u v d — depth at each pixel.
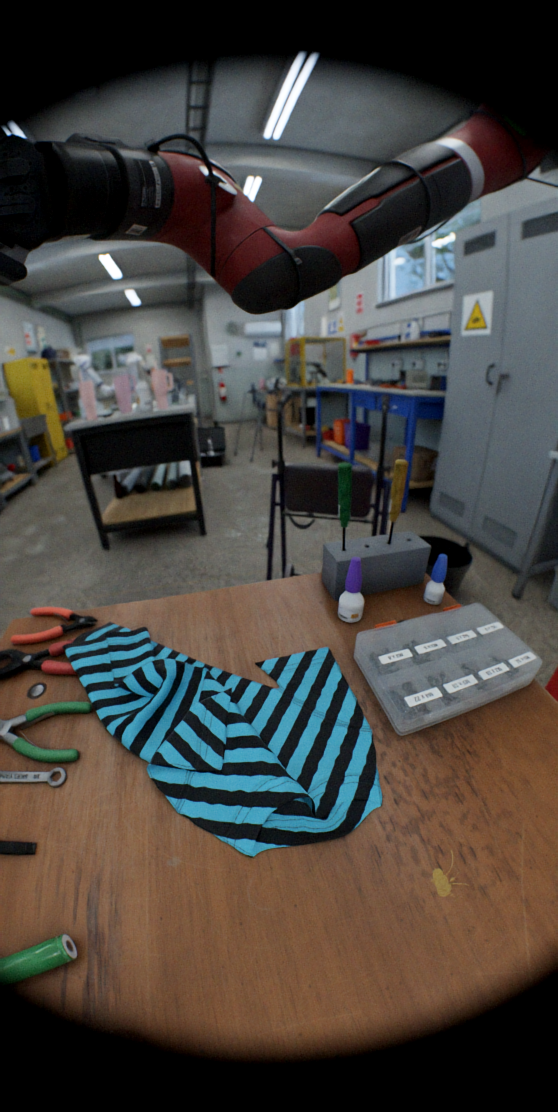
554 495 1.211
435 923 0.140
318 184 2.526
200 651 0.374
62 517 2.820
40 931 0.132
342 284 3.816
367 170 2.079
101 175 0.145
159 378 1.777
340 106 1.346
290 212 3.192
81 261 3.861
